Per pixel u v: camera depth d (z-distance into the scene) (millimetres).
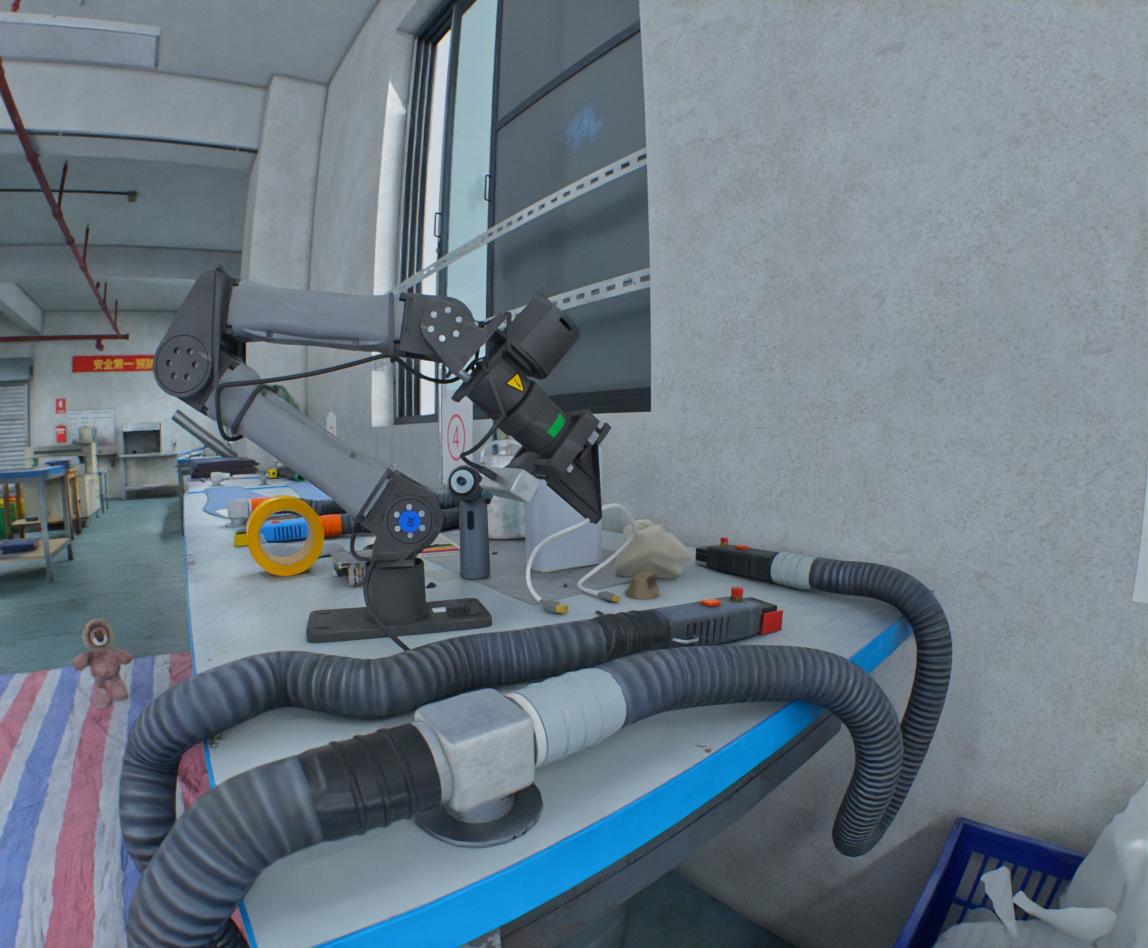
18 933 585
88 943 634
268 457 3174
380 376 2279
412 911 186
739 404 887
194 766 1316
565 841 236
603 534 1073
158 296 7501
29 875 735
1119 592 457
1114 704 453
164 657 2044
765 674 342
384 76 2155
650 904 959
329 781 197
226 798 176
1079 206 448
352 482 494
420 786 217
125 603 2706
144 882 150
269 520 1216
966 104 527
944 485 634
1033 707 536
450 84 1923
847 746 753
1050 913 345
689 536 991
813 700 357
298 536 966
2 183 3047
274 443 472
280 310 460
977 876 528
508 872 215
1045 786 512
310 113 3019
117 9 1800
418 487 513
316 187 3135
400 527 505
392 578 512
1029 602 548
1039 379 524
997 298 552
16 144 2104
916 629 514
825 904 765
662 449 1028
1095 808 454
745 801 385
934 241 605
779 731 362
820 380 768
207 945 160
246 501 1132
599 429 566
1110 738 452
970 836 542
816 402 777
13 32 1022
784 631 519
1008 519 568
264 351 3089
